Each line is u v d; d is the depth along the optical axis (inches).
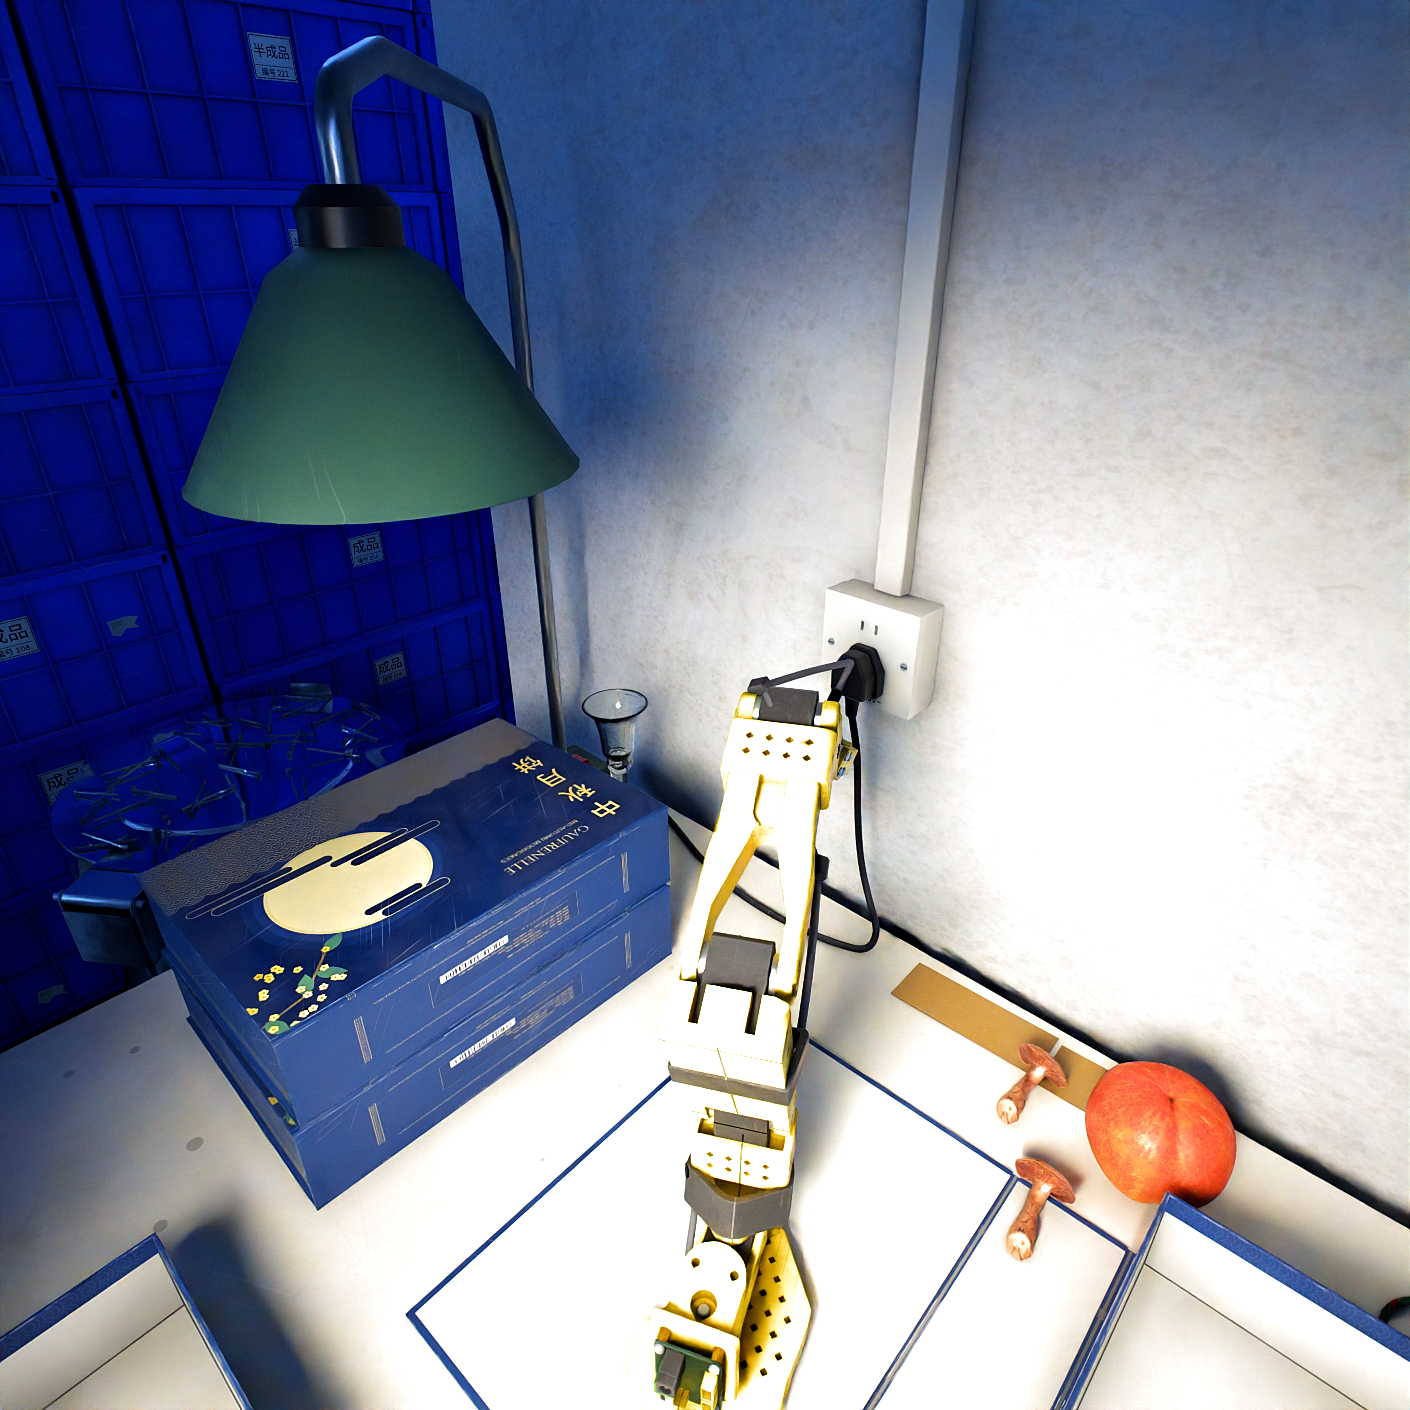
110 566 58.74
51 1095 24.88
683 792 39.34
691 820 36.13
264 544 65.63
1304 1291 18.10
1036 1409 18.21
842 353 26.26
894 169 23.31
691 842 34.50
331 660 72.17
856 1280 20.42
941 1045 26.31
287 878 24.38
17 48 47.75
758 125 25.58
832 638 28.45
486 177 34.34
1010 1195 22.19
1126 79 19.17
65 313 53.04
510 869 24.57
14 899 61.13
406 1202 22.16
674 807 40.22
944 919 31.23
